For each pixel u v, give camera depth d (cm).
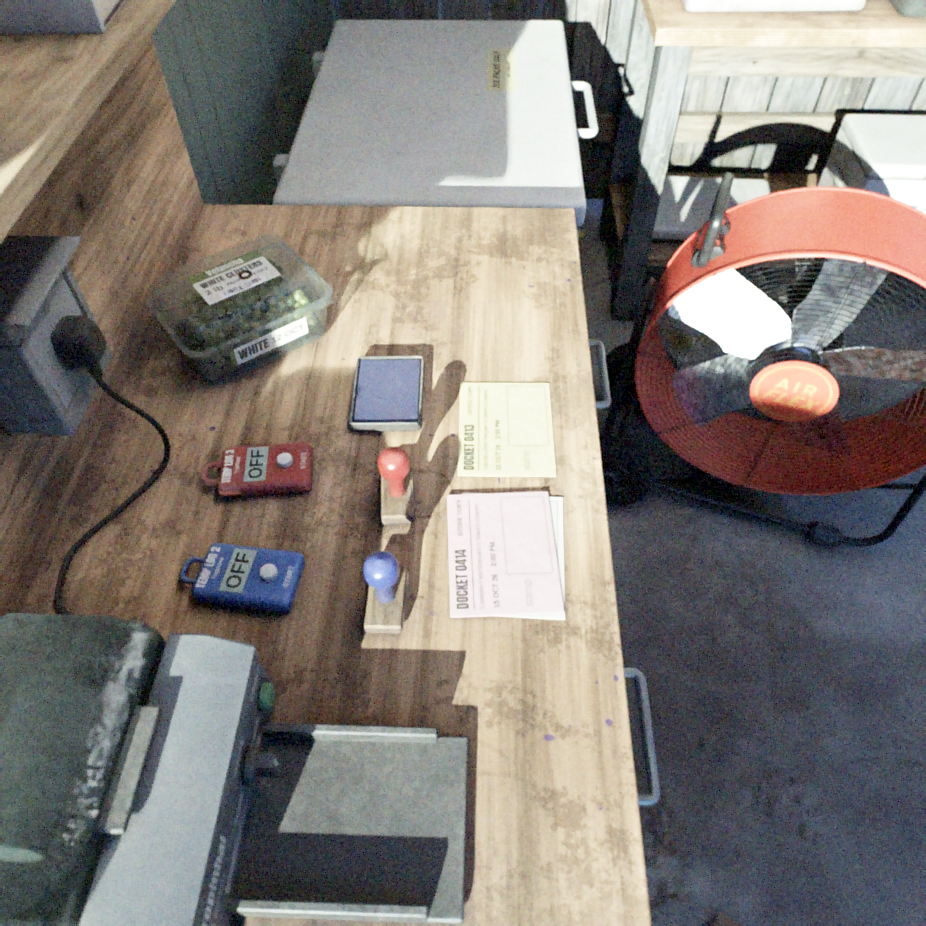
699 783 145.2
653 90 178.7
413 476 77.3
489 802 58.7
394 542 74.1
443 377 88.8
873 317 232.1
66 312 65.9
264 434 83.3
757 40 163.4
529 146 134.7
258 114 147.9
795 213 139.4
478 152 133.5
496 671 65.5
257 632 68.1
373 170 129.9
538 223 108.8
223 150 129.0
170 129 100.5
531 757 60.9
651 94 180.8
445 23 169.8
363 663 66.1
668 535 181.6
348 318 95.7
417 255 104.2
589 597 70.1
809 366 146.0
